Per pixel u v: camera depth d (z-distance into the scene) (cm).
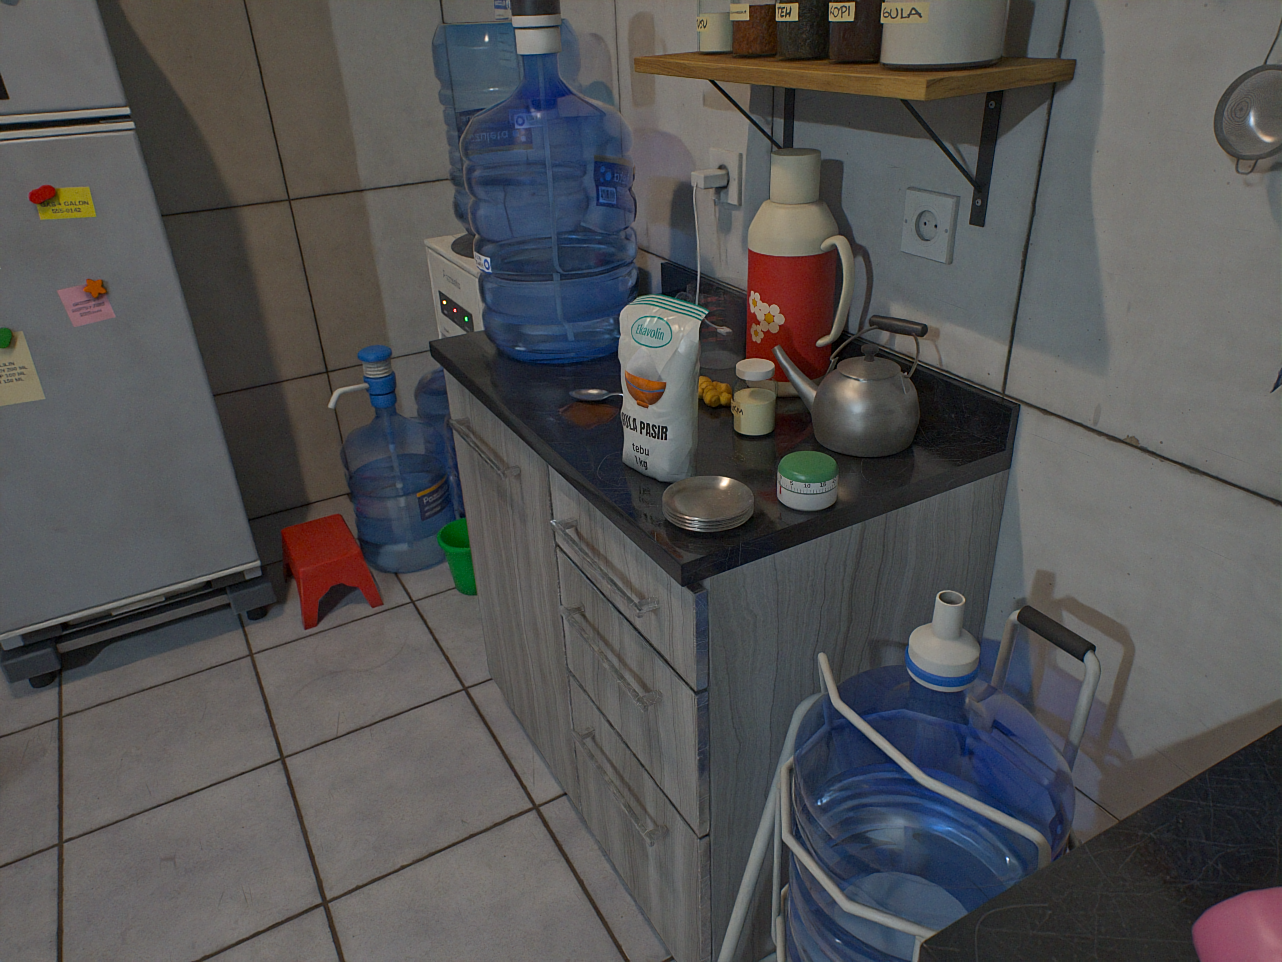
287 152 250.1
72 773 194.7
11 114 168.4
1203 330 94.5
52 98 169.9
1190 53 89.0
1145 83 93.3
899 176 124.4
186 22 228.7
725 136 156.2
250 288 258.9
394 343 284.9
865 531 111.6
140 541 207.8
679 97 165.2
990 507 122.0
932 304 125.1
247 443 275.3
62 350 186.0
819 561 109.7
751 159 151.6
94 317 186.3
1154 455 102.9
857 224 133.8
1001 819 82.7
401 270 277.1
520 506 150.1
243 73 238.3
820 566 110.1
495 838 174.1
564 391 142.7
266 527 280.6
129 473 201.0
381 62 252.7
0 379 182.9
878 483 112.6
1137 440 104.0
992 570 128.0
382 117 258.1
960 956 58.7
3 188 171.6
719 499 107.5
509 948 154.3
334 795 185.3
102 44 170.3
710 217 166.4
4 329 179.0
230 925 161.0
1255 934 51.4
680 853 127.4
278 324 266.2
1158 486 103.3
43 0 164.2
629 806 132.7
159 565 211.9
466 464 172.9
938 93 91.4
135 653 229.1
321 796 185.3
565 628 146.2
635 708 128.0
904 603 121.2
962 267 119.0
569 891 163.2
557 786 184.4
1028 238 109.6
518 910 160.4
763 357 135.1
